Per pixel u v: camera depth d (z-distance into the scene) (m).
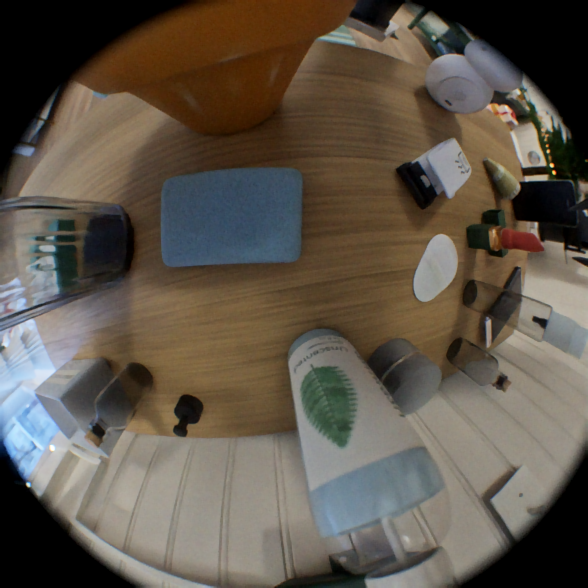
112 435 0.111
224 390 0.173
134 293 0.130
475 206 0.144
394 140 0.116
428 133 0.113
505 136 0.104
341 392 0.086
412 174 0.114
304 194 0.127
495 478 0.070
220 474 0.164
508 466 0.070
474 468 0.098
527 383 0.147
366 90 0.095
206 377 0.165
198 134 0.098
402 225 0.143
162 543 0.054
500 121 0.092
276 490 0.146
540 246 0.068
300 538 0.088
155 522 0.077
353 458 0.053
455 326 0.191
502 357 0.230
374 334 0.174
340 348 0.126
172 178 0.090
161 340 0.148
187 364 0.158
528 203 0.115
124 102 0.060
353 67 0.082
